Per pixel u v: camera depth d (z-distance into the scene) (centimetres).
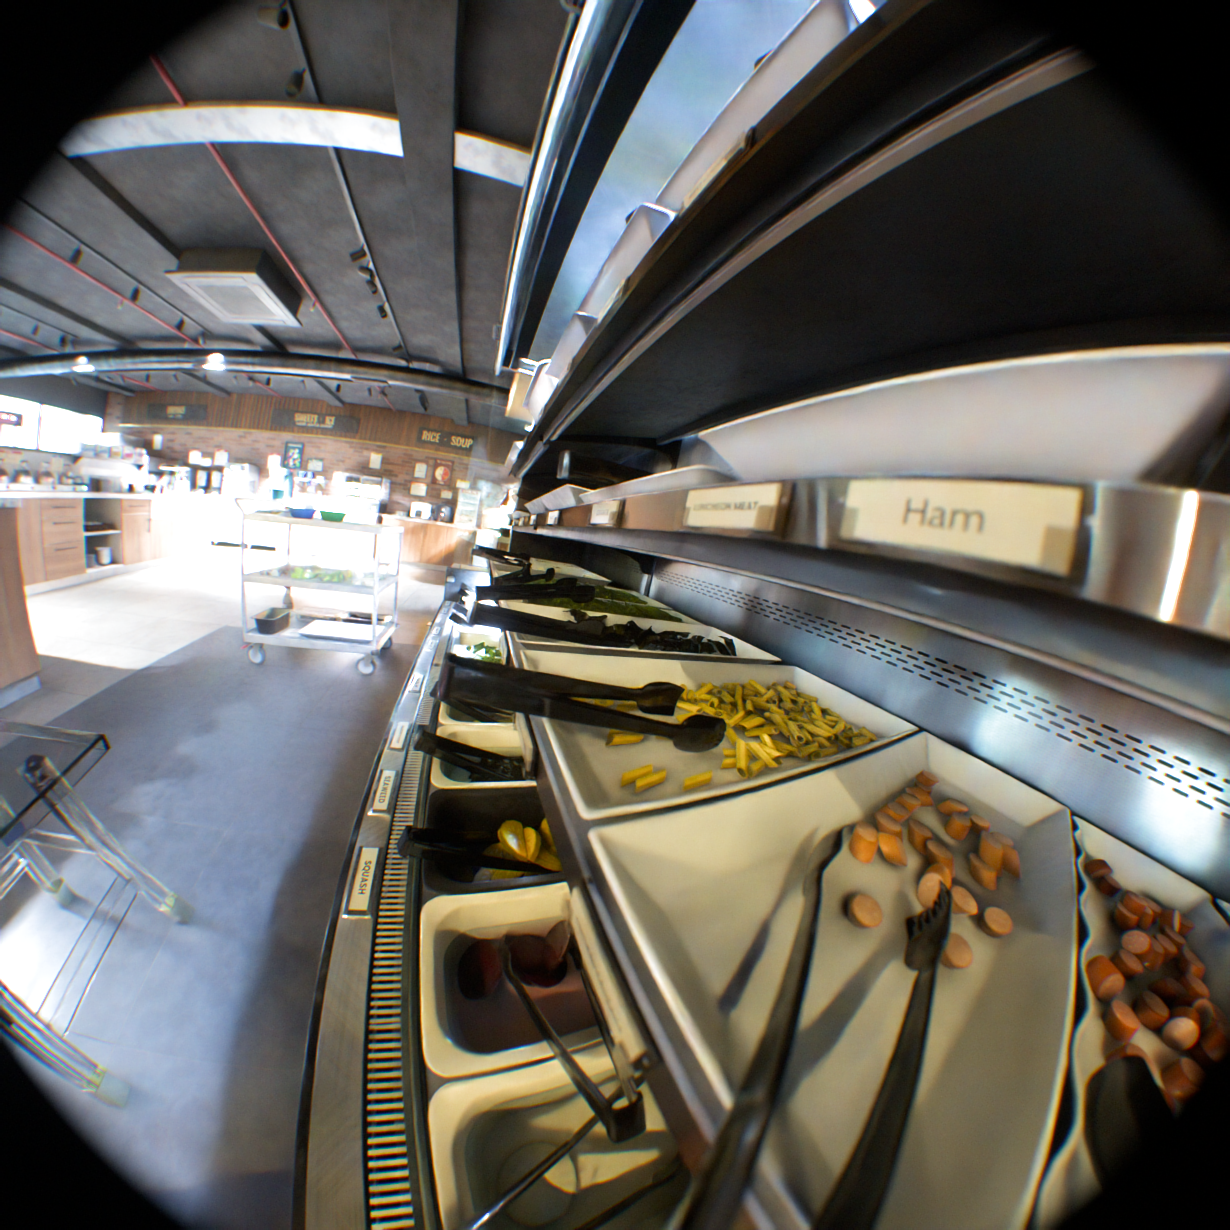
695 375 52.8
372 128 51.5
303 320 207.0
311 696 132.1
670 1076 6.4
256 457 416.9
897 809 22.3
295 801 77.8
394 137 59.4
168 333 150.6
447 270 164.0
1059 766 22.0
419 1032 17.1
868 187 10.8
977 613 9.4
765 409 64.5
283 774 84.9
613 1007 9.4
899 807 22.6
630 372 51.6
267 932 40.9
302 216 92.1
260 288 124.5
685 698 40.7
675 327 36.2
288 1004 30.5
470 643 108.1
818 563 16.7
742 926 13.4
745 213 15.8
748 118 9.0
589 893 14.0
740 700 41.5
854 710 45.0
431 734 45.9
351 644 156.6
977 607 9.4
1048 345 16.9
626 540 39.8
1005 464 6.5
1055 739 23.0
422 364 333.5
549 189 51.8
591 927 12.3
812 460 13.5
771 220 15.3
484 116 60.2
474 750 51.5
